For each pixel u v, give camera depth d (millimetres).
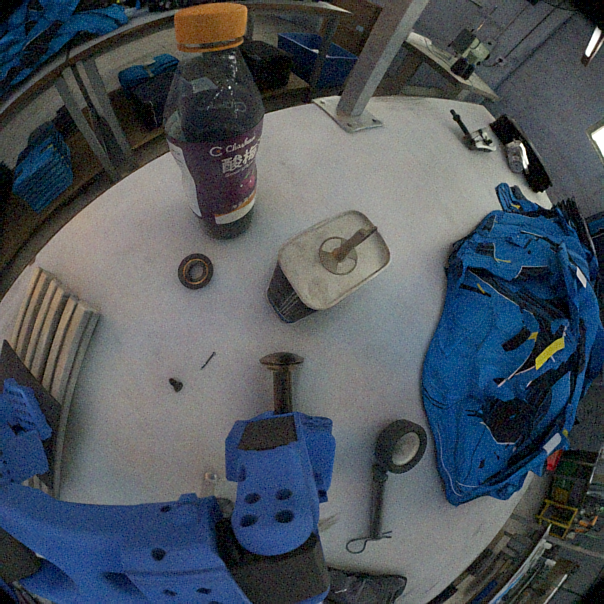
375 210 280
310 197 262
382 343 250
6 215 505
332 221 141
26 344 135
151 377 193
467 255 265
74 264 186
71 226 189
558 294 200
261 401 213
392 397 243
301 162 269
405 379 250
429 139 359
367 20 959
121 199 210
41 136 417
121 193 211
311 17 1443
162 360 198
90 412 166
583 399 938
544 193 608
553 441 123
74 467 143
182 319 209
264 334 224
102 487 149
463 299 272
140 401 185
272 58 756
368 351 245
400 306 264
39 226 706
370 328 250
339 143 291
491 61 675
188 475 181
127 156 774
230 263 228
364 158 296
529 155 459
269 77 888
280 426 94
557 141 721
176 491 174
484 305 246
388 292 263
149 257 210
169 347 202
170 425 188
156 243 214
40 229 707
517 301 224
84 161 679
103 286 193
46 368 136
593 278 246
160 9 239
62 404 147
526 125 902
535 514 1246
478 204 355
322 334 237
